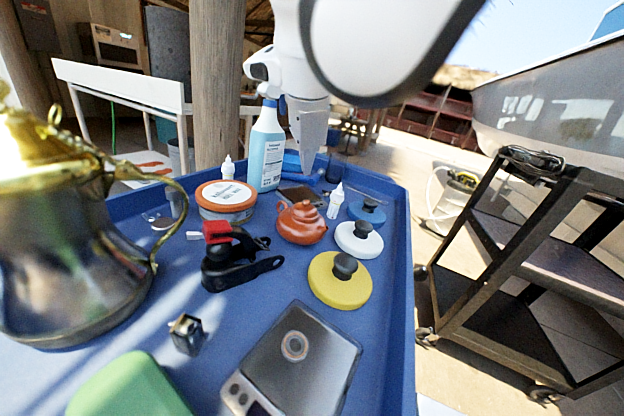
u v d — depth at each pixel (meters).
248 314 0.249
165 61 0.863
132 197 0.342
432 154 7.979
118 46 3.059
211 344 0.210
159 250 0.305
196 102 0.667
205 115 0.678
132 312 0.209
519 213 2.902
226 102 0.679
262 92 0.424
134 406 0.118
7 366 0.152
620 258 1.170
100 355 0.177
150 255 0.231
